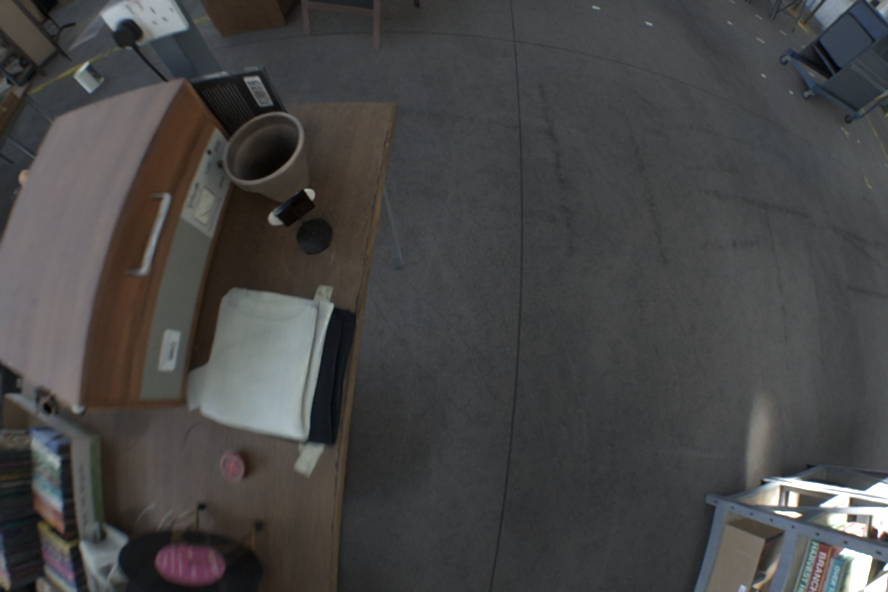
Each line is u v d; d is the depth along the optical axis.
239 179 0.368
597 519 0.950
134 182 0.273
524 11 1.609
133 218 0.280
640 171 1.302
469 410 1.067
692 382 1.064
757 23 1.888
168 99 0.298
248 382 0.383
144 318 0.310
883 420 0.883
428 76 1.442
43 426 0.331
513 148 1.325
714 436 1.002
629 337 1.118
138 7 0.278
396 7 1.619
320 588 0.328
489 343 1.123
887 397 0.920
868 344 1.035
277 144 0.436
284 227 0.457
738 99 1.481
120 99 0.309
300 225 0.457
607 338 1.119
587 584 0.879
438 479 1.009
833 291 1.138
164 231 0.334
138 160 0.276
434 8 1.610
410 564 0.927
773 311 1.124
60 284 0.241
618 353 1.104
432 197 1.266
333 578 0.336
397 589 0.900
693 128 1.384
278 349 0.395
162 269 0.335
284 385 0.378
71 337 0.226
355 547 0.944
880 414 0.899
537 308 1.152
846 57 1.021
